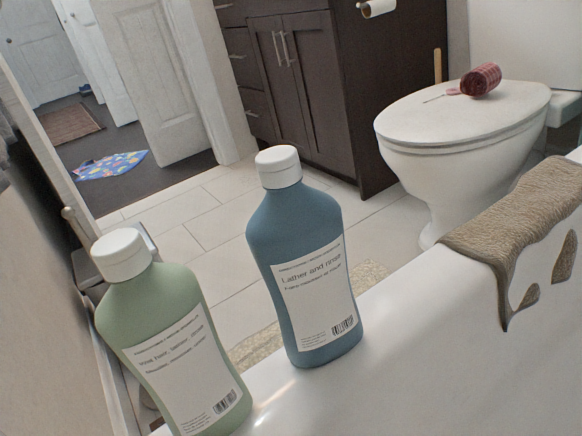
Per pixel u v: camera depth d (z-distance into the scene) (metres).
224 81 2.042
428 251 0.480
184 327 0.271
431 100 1.078
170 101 2.243
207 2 1.864
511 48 1.127
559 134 1.322
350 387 0.356
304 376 0.371
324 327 0.351
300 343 0.354
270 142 2.032
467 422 0.490
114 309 0.250
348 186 1.704
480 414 0.504
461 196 1.010
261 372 0.386
